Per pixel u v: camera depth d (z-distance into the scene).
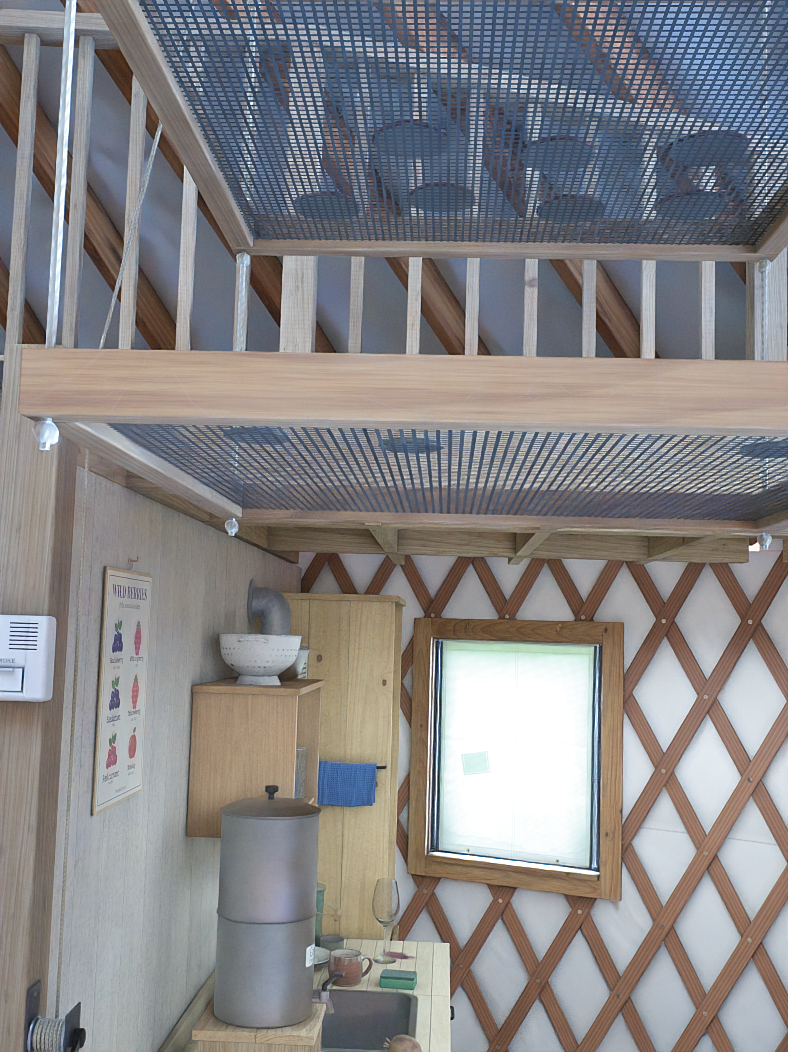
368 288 3.132
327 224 0.951
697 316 2.906
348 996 2.972
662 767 3.916
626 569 4.093
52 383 0.495
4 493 1.637
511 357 0.487
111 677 1.960
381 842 3.531
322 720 3.575
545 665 4.154
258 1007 2.301
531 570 4.225
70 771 1.637
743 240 0.934
